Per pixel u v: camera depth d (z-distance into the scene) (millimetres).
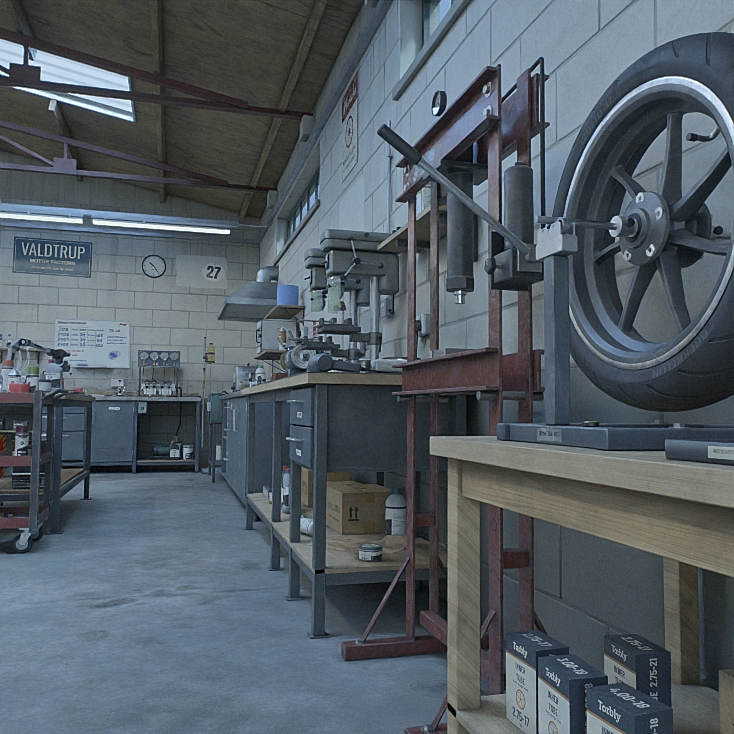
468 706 1314
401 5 3672
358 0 4419
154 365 8801
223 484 7182
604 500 898
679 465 712
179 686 1962
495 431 1688
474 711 1303
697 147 1550
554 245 1091
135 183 8992
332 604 2800
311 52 5123
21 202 8698
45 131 7750
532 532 1676
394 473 3573
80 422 8138
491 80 1735
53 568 3381
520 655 1237
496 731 1222
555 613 2059
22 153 8653
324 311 5315
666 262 1144
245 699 1878
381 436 2537
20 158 8724
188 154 7624
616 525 873
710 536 721
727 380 1000
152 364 8795
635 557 1714
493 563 1681
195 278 9198
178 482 7337
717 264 1480
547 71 2182
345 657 2169
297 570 2876
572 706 1065
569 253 1088
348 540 2932
